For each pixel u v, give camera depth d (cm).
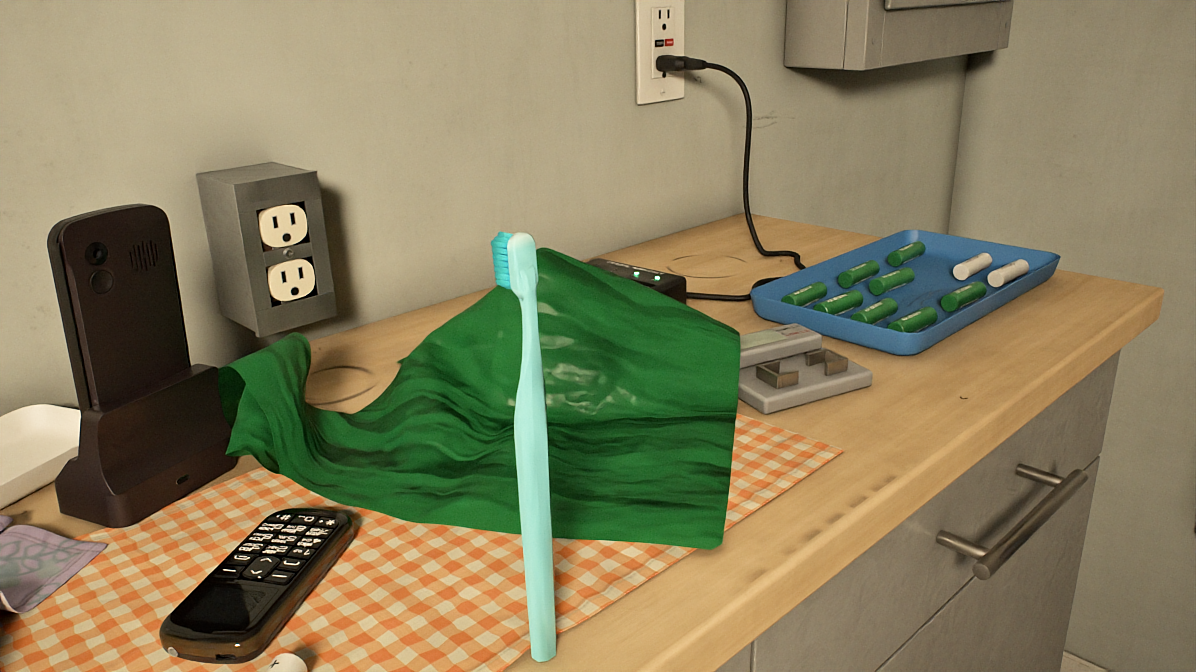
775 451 53.7
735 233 100.5
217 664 37.9
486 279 84.7
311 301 65.7
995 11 119.9
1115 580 146.2
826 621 53.6
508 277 32.1
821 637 53.7
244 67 64.7
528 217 86.4
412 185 76.7
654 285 74.5
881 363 65.8
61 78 57.1
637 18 89.6
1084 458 83.6
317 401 62.3
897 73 127.1
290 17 66.2
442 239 80.1
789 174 114.7
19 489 50.4
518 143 83.5
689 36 96.0
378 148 73.6
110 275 46.2
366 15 70.2
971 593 70.6
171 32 60.9
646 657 37.8
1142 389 135.6
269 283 63.2
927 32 108.9
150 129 61.4
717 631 40.2
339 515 45.7
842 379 60.6
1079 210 135.1
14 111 55.8
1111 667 150.6
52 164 57.9
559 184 88.2
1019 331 70.9
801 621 51.3
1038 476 69.8
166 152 62.4
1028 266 81.9
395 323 76.4
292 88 67.5
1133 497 140.7
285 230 63.0
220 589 40.3
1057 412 74.8
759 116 107.6
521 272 31.8
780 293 77.9
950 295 73.7
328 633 39.6
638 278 76.1
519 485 34.8
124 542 46.6
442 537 46.2
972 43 117.5
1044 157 136.6
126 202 61.4
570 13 84.1
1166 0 120.5
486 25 78.0
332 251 73.0
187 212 64.4
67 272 44.5
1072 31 129.4
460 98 78.0
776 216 114.9
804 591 45.2
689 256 92.6
